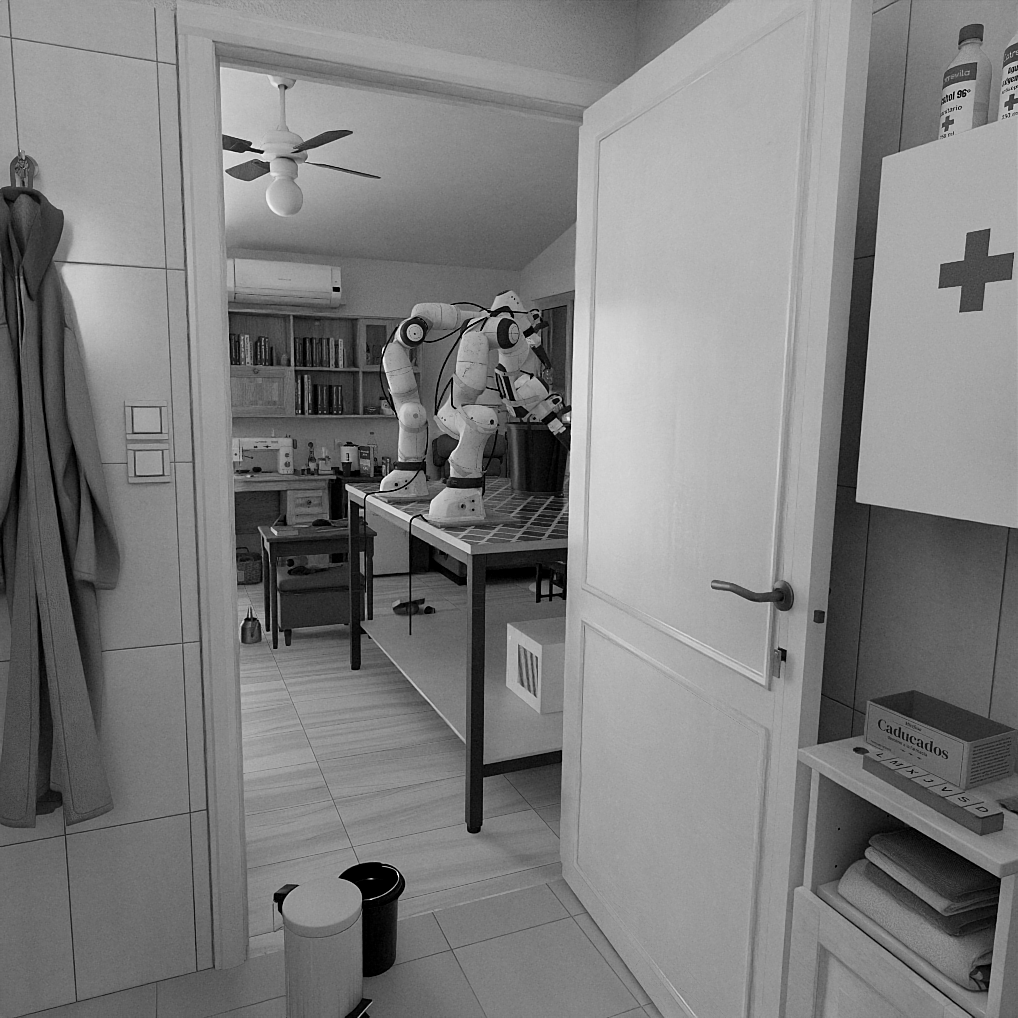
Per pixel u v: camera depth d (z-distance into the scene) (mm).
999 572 1174
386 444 6209
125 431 1648
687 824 1623
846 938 1167
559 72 1921
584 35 1933
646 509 1733
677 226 1581
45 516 1478
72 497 1539
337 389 5820
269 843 2394
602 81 1948
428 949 1950
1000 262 977
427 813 2579
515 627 2979
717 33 1438
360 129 4192
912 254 1091
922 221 1075
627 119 1744
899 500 1127
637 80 1706
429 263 6136
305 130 4163
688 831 1620
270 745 3054
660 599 1691
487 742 2575
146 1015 1731
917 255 1084
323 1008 1669
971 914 1071
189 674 1765
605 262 1872
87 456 1510
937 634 1273
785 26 1271
